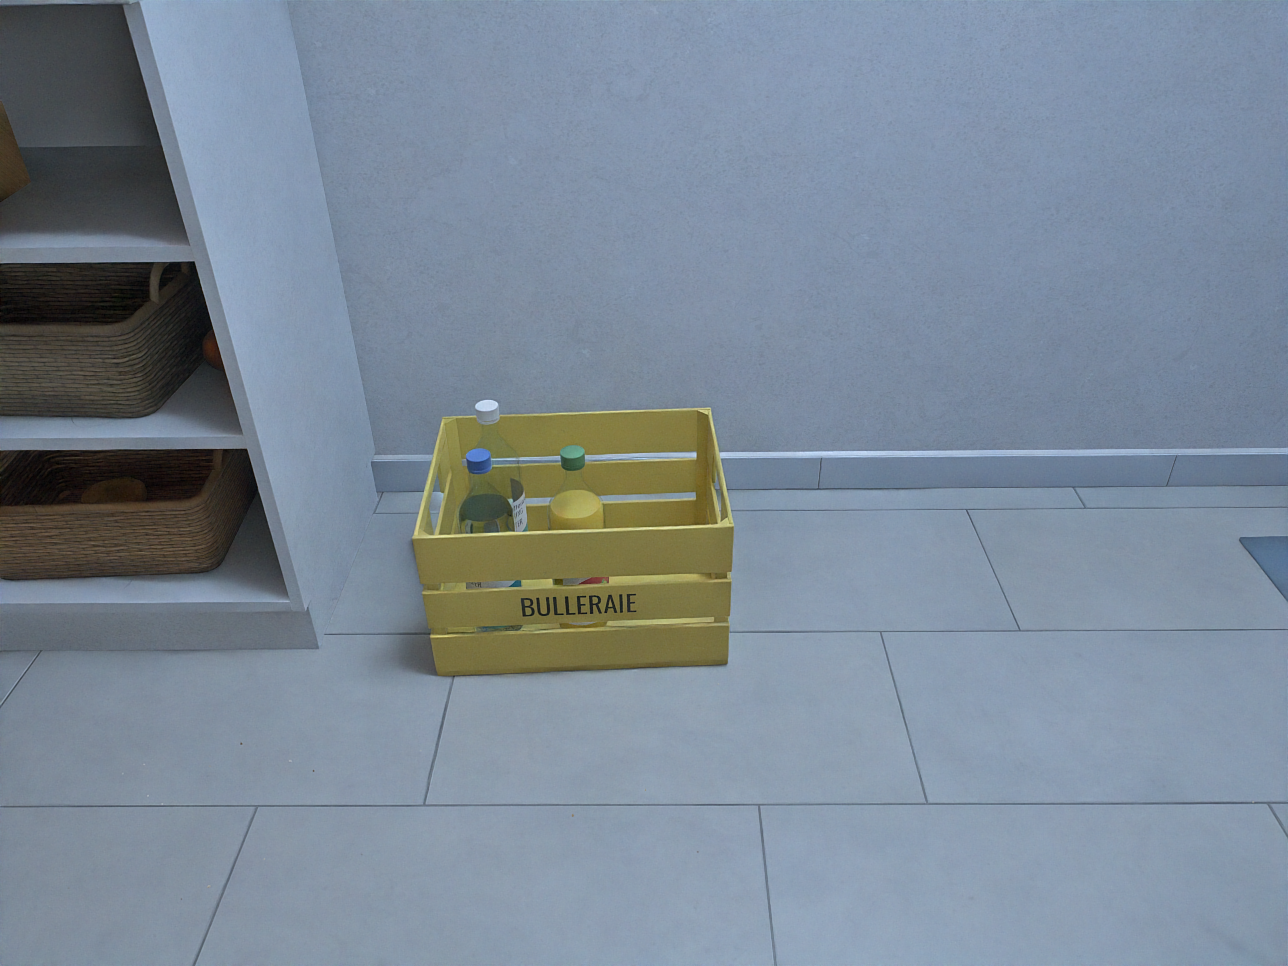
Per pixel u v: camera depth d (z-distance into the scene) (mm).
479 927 1060
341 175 1440
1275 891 1082
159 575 1403
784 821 1165
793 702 1320
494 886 1100
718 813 1176
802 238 1488
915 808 1178
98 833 1165
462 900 1086
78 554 1368
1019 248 1494
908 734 1273
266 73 1239
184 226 1126
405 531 1646
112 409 1236
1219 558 1558
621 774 1226
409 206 1465
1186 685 1335
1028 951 1029
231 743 1275
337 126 1402
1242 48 1335
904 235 1484
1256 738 1258
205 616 1383
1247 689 1328
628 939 1046
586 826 1163
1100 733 1269
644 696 1333
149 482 1569
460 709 1318
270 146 1250
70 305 1409
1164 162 1421
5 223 1143
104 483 1493
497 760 1246
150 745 1274
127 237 1099
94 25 1321
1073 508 1676
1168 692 1325
